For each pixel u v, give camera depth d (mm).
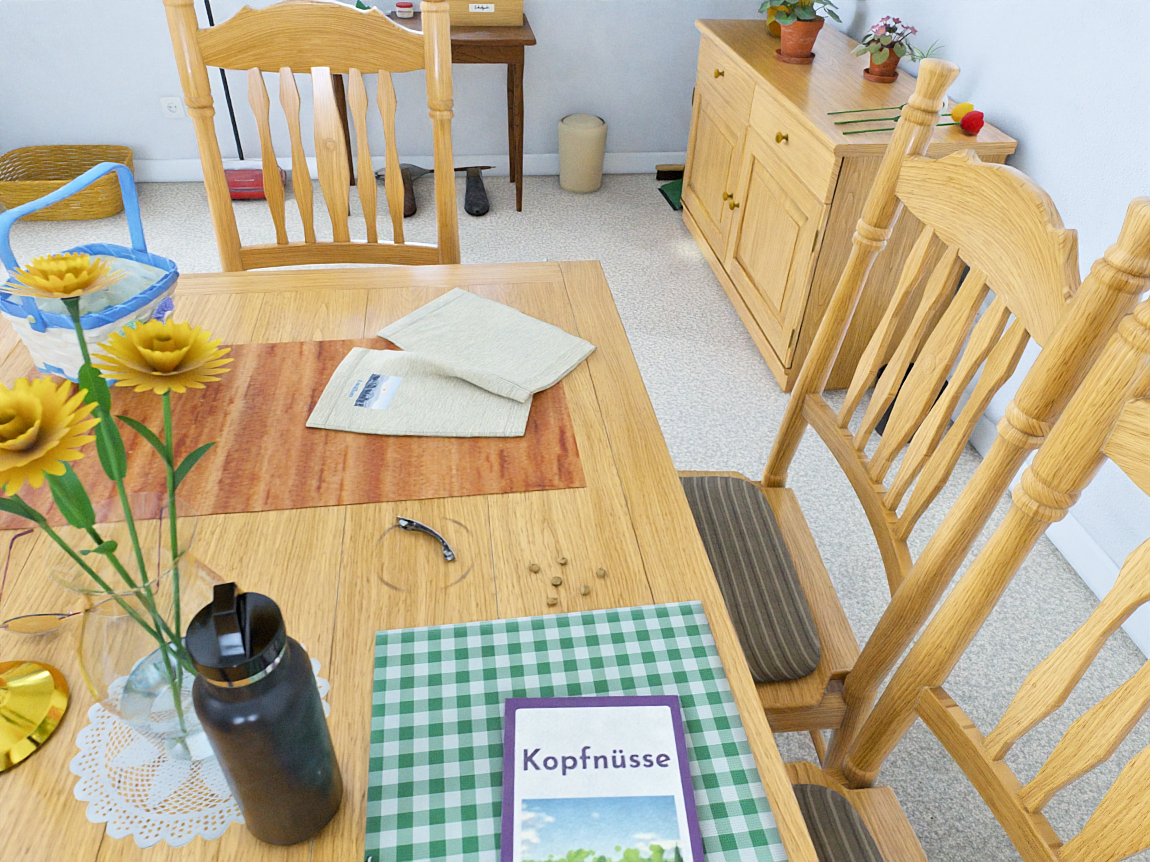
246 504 866
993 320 887
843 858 866
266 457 926
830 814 906
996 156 1983
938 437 978
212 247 2922
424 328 1147
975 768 805
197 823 605
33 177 3270
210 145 1443
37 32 2971
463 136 3440
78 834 595
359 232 3065
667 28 3291
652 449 967
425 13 1365
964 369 929
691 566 824
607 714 677
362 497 881
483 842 601
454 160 3484
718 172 2755
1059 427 671
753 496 1310
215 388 1024
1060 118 1839
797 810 631
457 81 3297
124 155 3218
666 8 3243
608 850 591
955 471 2117
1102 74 1714
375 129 3367
